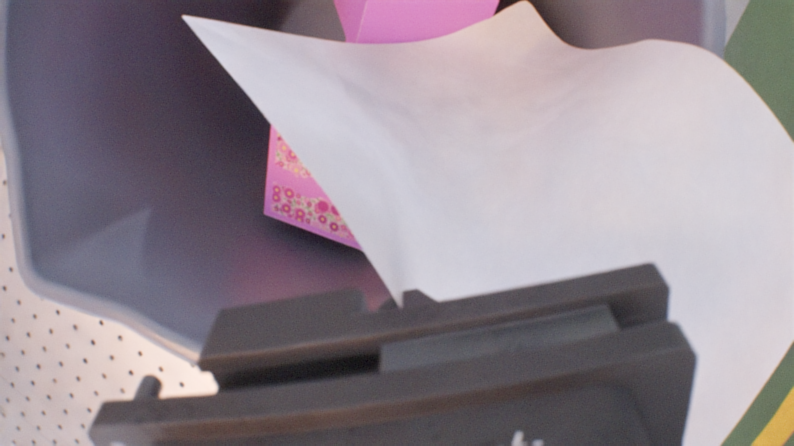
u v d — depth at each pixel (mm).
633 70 222
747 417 1267
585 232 206
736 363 192
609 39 274
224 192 353
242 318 111
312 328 104
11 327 512
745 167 187
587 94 248
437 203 249
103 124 269
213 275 267
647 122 201
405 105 283
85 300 211
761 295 191
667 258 190
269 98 196
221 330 109
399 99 284
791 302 192
